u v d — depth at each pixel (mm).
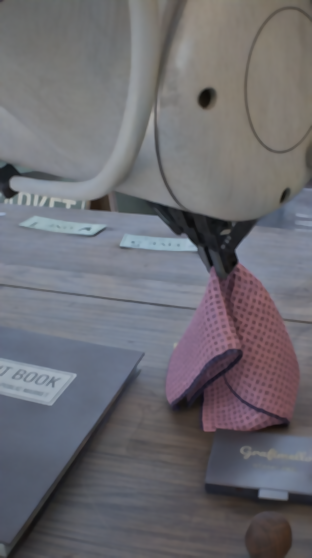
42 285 884
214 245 519
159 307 831
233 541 441
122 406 609
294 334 769
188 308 833
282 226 4396
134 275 934
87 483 498
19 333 692
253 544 358
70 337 741
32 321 777
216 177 181
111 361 643
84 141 194
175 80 162
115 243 1069
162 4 153
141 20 140
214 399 610
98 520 458
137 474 512
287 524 361
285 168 204
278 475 493
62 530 445
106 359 646
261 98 183
